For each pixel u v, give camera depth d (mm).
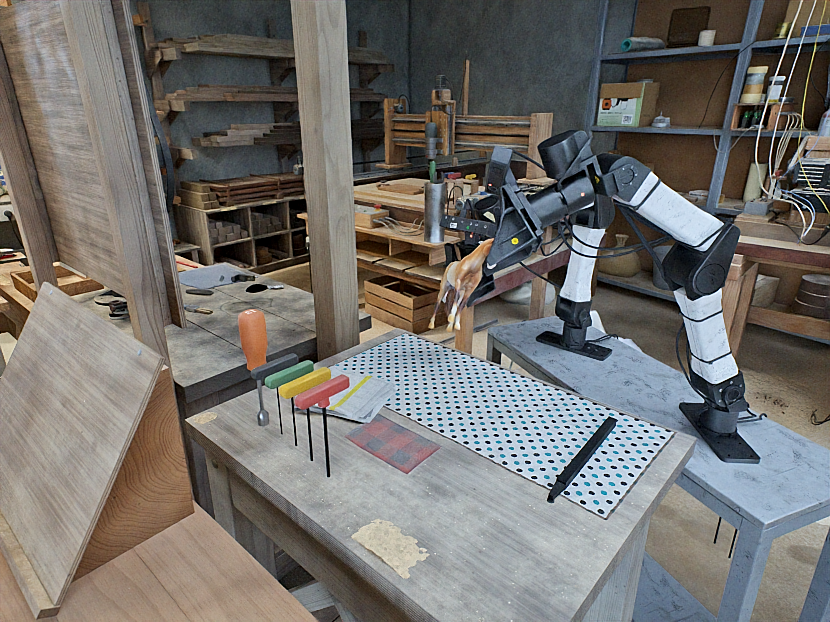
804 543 1850
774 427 1133
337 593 827
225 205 4272
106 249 1261
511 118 3127
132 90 945
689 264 936
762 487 960
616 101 3816
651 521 1931
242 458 922
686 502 2023
